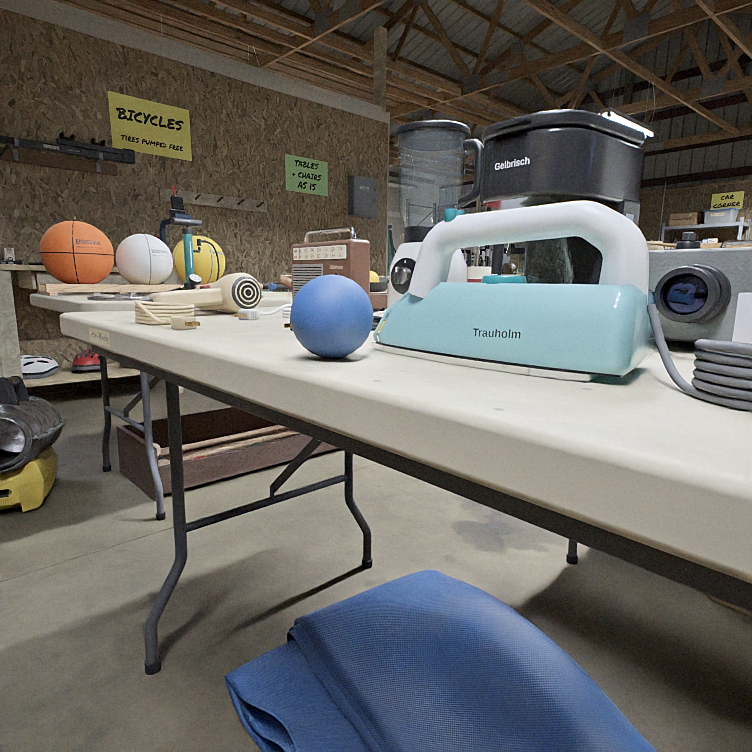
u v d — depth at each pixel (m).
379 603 1.128
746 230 8.916
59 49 3.406
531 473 0.286
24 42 3.285
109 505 1.896
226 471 2.107
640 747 0.843
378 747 0.889
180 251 2.173
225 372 0.545
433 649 1.019
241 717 0.981
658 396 0.368
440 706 0.941
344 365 0.480
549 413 0.317
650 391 0.384
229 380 0.540
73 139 3.428
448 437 0.328
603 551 0.301
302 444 2.346
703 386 0.351
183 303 1.000
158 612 1.093
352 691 0.978
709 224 8.869
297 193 4.712
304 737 0.856
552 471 0.277
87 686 1.072
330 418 0.418
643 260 0.420
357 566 1.511
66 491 2.015
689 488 0.229
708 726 1.000
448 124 0.972
